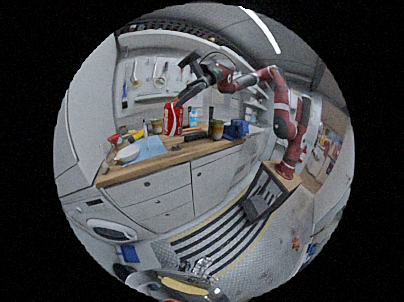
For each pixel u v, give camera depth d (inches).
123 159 9.40
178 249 19.33
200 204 25.92
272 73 10.25
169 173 13.62
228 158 22.45
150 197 13.13
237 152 24.13
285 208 30.86
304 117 10.19
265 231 23.46
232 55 19.05
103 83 5.49
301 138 12.57
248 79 13.82
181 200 18.92
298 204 29.06
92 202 4.56
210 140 19.10
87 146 4.87
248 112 50.01
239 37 10.49
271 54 13.29
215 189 26.65
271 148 64.19
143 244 16.77
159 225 18.87
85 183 3.51
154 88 20.44
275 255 9.81
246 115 51.43
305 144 35.23
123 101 15.53
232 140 19.63
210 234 26.57
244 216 33.16
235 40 13.37
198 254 18.30
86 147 4.59
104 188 6.90
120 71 9.33
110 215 7.84
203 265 12.59
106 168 7.20
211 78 9.40
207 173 19.85
